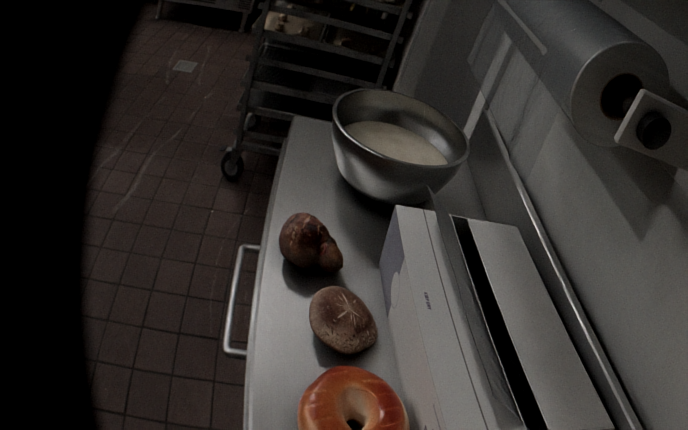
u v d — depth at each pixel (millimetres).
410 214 521
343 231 553
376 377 396
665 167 503
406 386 435
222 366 1105
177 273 1163
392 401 388
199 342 1090
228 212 1496
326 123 696
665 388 480
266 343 380
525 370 451
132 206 1138
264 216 1615
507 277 539
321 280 479
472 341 439
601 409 468
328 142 664
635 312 525
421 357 405
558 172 675
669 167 499
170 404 896
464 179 812
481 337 414
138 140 1320
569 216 641
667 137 372
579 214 624
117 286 934
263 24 1301
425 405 392
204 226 1366
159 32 1865
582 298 600
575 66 383
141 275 1036
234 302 468
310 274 474
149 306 1006
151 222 1178
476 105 929
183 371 990
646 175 535
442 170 619
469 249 574
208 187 1492
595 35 388
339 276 500
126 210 1105
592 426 444
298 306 435
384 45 1858
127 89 1409
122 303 922
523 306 518
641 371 509
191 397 964
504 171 729
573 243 627
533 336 492
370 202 625
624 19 589
